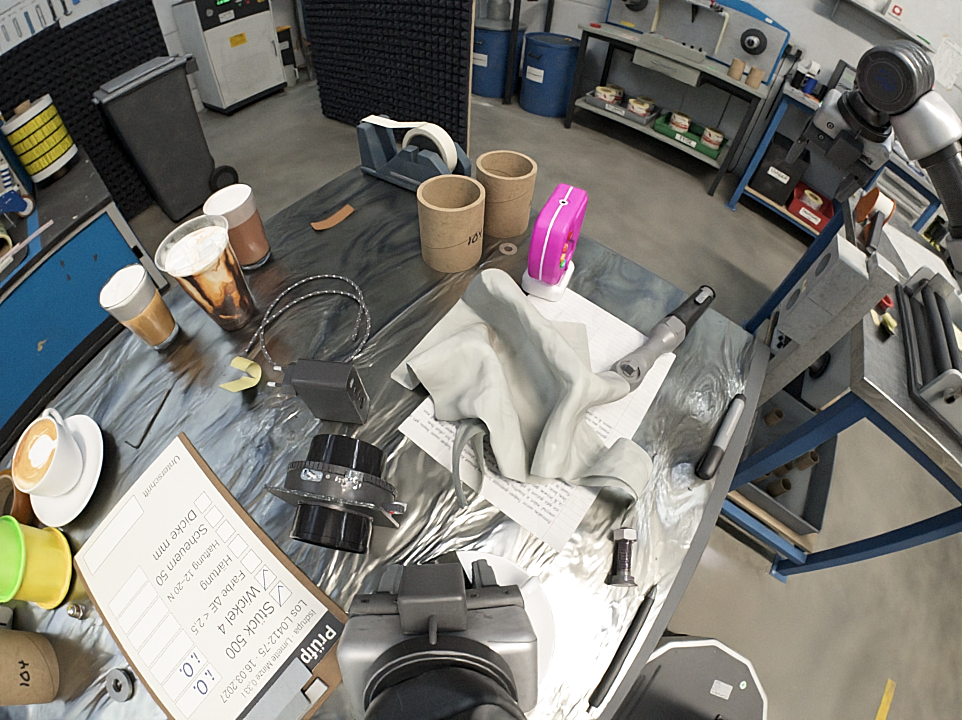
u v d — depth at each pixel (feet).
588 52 8.536
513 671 0.489
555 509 1.214
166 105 4.442
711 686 2.276
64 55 3.083
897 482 4.147
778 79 6.184
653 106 7.921
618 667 0.925
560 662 0.957
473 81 9.335
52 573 0.770
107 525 0.980
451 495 1.219
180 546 1.003
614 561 1.131
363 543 0.936
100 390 1.273
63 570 0.825
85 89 3.810
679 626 3.257
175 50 7.352
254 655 0.867
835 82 4.543
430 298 1.655
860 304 1.287
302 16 8.512
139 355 1.389
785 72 5.966
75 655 0.703
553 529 1.178
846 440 4.518
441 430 1.336
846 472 4.236
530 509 1.210
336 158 7.316
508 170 1.845
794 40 5.329
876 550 2.285
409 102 6.739
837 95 0.905
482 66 8.808
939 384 1.415
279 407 1.331
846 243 1.290
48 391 3.487
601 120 9.277
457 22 4.875
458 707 0.366
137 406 1.260
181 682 0.767
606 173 7.588
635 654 0.970
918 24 3.207
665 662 2.408
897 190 4.665
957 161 0.599
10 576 0.592
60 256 3.007
